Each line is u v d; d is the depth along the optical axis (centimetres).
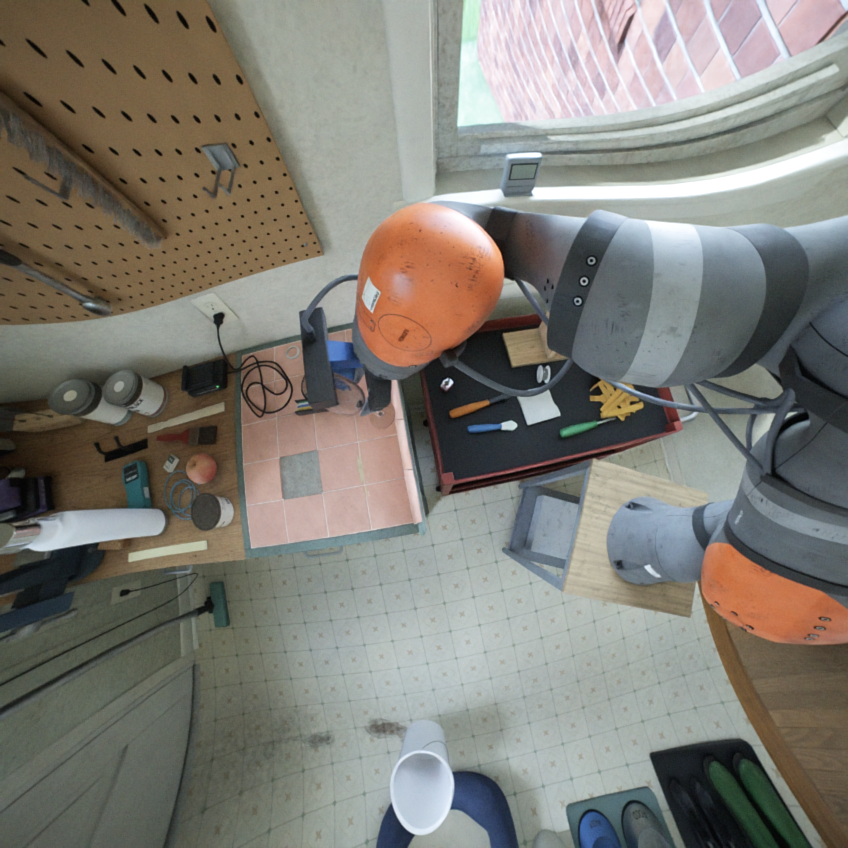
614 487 80.7
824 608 31.6
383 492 76.5
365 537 73.8
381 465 78.1
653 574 63.9
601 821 123.4
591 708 136.4
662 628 145.9
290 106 34.6
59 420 77.2
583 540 77.4
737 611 37.9
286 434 79.9
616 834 124.2
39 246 43.4
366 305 25.1
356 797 126.7
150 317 62.2
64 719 99.6
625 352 20.9
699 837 123.2
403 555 157.2
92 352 67.9
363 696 138.5
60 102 32.1
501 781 128.4
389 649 145.2
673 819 126.7
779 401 22.8
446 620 149.3
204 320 69.3
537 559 142.7
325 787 127.6
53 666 97.5
